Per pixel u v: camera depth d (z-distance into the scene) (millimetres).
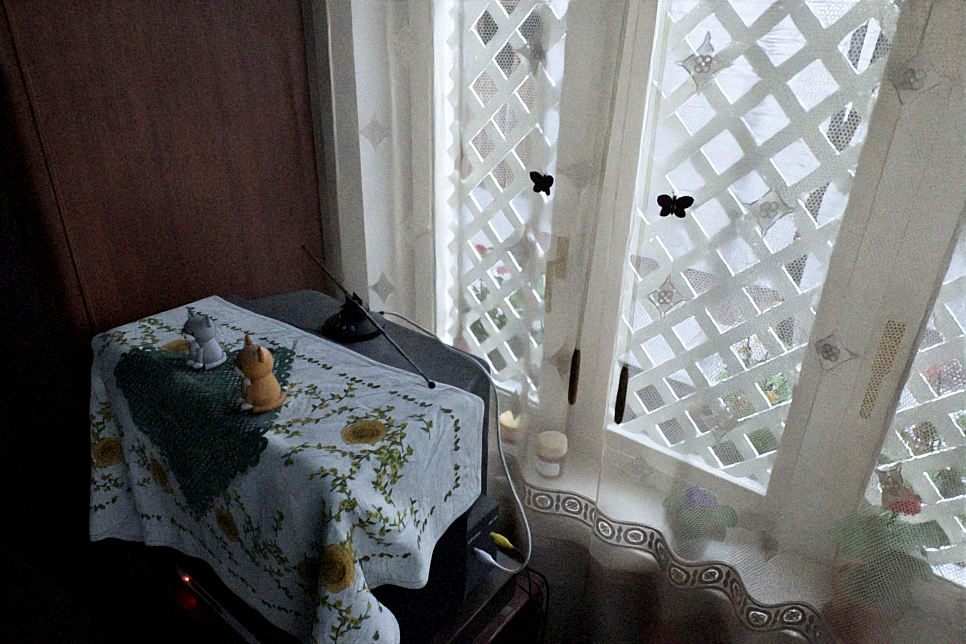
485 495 1150
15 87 980
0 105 985
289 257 1477
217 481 877
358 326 1093
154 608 1472
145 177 1170
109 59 1069
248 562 927
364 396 911
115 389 1025
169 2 1116
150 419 959
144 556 1277
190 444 866
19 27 961
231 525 925
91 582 1772
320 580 734
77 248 1114
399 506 812
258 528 871
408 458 804
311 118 1415
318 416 864
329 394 914
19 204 1082
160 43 1124
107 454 1132
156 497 1086
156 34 1115
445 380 981
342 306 1109
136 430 1030
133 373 959
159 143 1172
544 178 1018
